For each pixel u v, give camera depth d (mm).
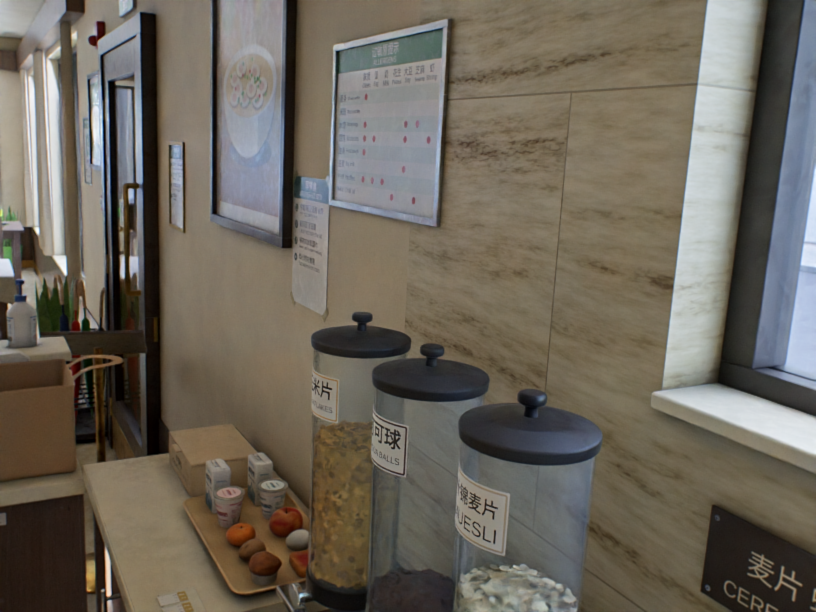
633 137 894
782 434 747
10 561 1994
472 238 1194
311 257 1766
